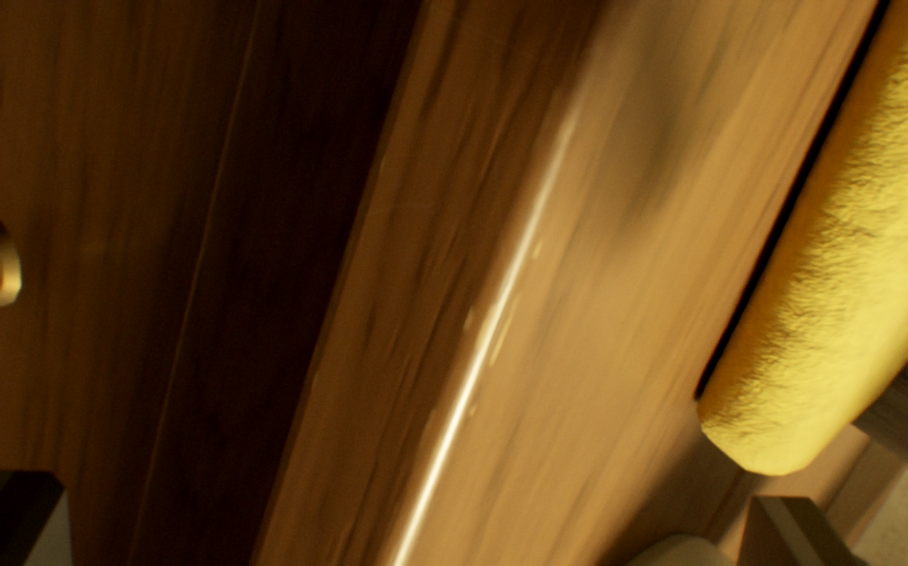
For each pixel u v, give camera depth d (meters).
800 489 0.396
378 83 0.173
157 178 0.223
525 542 0.209
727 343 0.227
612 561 0.263
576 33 0.131
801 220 0.204
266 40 0.186
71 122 0.237
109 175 0.233
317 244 0.189
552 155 0.138
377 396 0.166
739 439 0.225
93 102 0.231
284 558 0.189
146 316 0.236
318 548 0.182
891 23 0.183
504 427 0.171
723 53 0.153
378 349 0.164
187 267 0.223
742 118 0.171
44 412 0.271
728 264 0.204
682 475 0.265
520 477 0.188
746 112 0.170
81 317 0.252
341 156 0.181
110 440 0.255
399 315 0.159
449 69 0.144
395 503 0.168
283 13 0.182
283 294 0.197
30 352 0.269
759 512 0.147
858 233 0.194
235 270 0.204
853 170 0.192
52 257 0.254
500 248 0.146
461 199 0.148
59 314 0.257
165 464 0.232
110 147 0.231
